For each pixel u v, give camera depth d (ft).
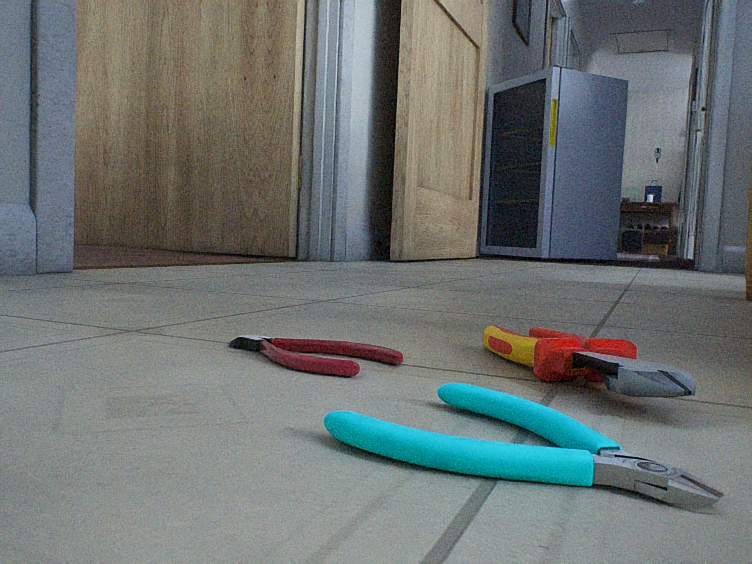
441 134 7.589
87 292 2.420
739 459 0.797
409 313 2.195
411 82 6.457
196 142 6.473
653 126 32.487
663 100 32.258
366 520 0.580
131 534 0.535
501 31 11.769
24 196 3.143
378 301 2.558
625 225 33.203
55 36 3.180
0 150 3.013
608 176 10.119
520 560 0.519
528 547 0.542
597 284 4.347
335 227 6.106
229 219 6.362
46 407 0.891
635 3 20.659
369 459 0.740
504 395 0.918
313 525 0.566
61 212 3.280
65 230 3.310
